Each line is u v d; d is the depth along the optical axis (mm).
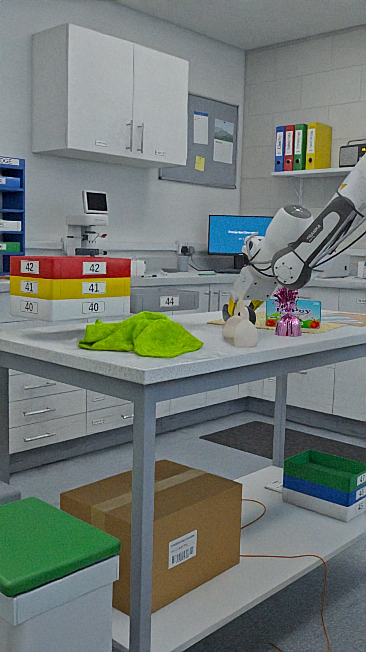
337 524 2019
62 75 3396
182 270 4346
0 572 1058
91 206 3413
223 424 4023
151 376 1205
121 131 3659
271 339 1619
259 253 1648
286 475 2168
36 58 3539
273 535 1931
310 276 1517
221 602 1562
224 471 3192
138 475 1266
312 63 4478
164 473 1790
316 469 2090
